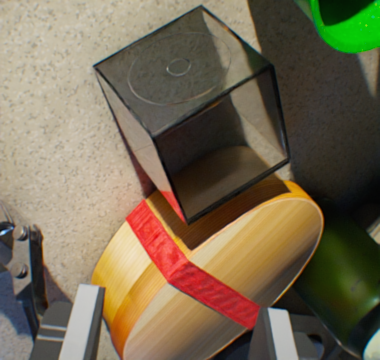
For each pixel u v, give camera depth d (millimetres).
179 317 473
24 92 383
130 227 478
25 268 376
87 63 392
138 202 484
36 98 389
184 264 437
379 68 528
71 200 451
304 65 484
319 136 543
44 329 160
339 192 607
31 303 363
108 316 489
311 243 500
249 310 513
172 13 400
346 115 544
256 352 173
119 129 434
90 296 167
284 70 477
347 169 592
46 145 413
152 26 399
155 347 481
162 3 392
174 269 438
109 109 420
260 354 168
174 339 487
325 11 353
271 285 509
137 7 386
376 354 506
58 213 452
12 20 353
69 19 369
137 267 466
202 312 484
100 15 377
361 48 340
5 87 375
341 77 512
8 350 512
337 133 552
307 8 319
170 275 439
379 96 550
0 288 468
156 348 482
